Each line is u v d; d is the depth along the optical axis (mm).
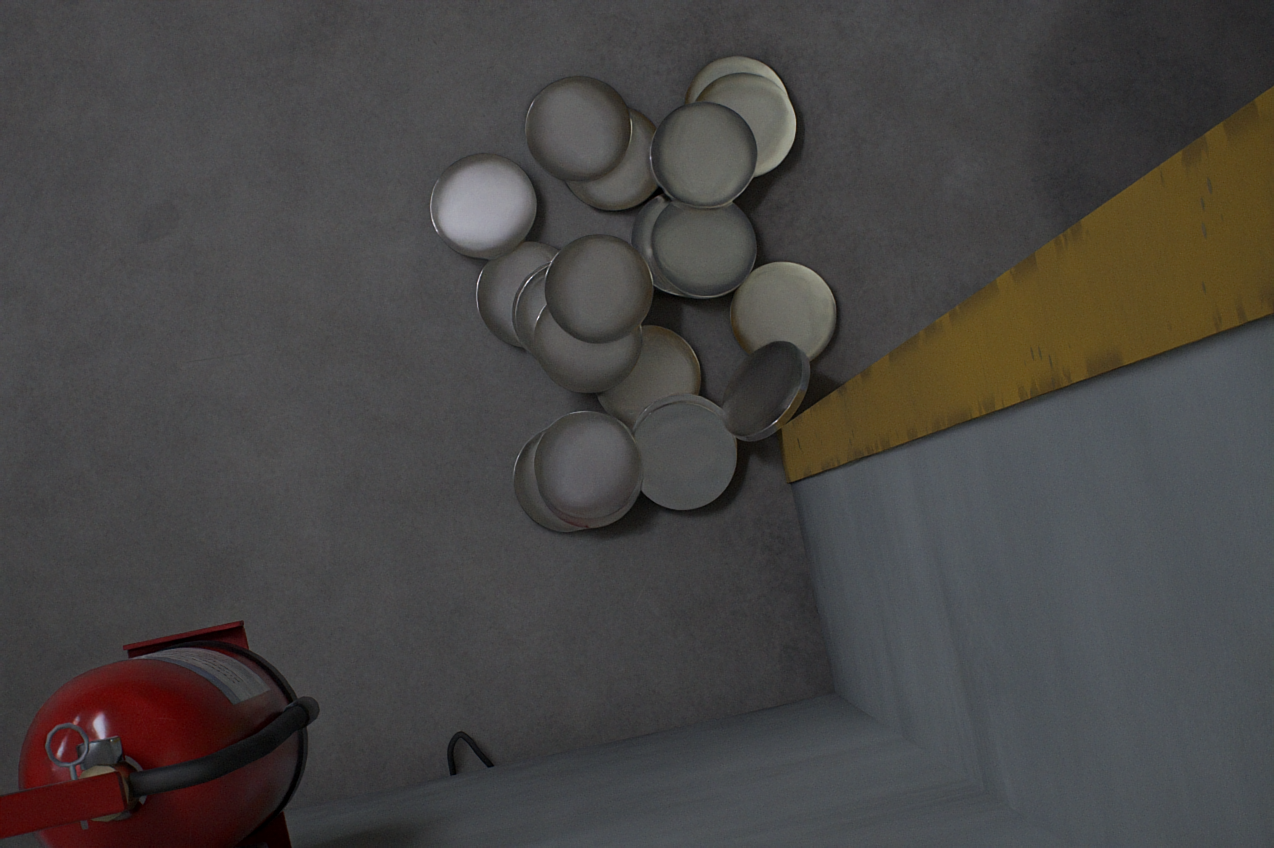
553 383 2680
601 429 2633
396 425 2678
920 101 2692
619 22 2695
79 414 2678
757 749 2218
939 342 1364
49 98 2691
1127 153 2690
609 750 2553
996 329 1174
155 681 1759
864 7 2696
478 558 2673
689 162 2655
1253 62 2695
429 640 2670
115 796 1642
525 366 2681
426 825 2165
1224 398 795
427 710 2667
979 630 1470
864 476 1925
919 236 2687
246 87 2692
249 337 2682
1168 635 953
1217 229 747
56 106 2691
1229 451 803
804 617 2671
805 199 2688
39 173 2688
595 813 1971
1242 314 740
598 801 2060
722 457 2653
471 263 2685
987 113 2692
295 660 2669
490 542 2674
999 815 1470
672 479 2653
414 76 2693
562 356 2631
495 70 2693
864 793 1723
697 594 2672
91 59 2693
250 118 2691
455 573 2672
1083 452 1045
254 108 2691
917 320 2683
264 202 2687
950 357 1336
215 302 2683
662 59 2694
